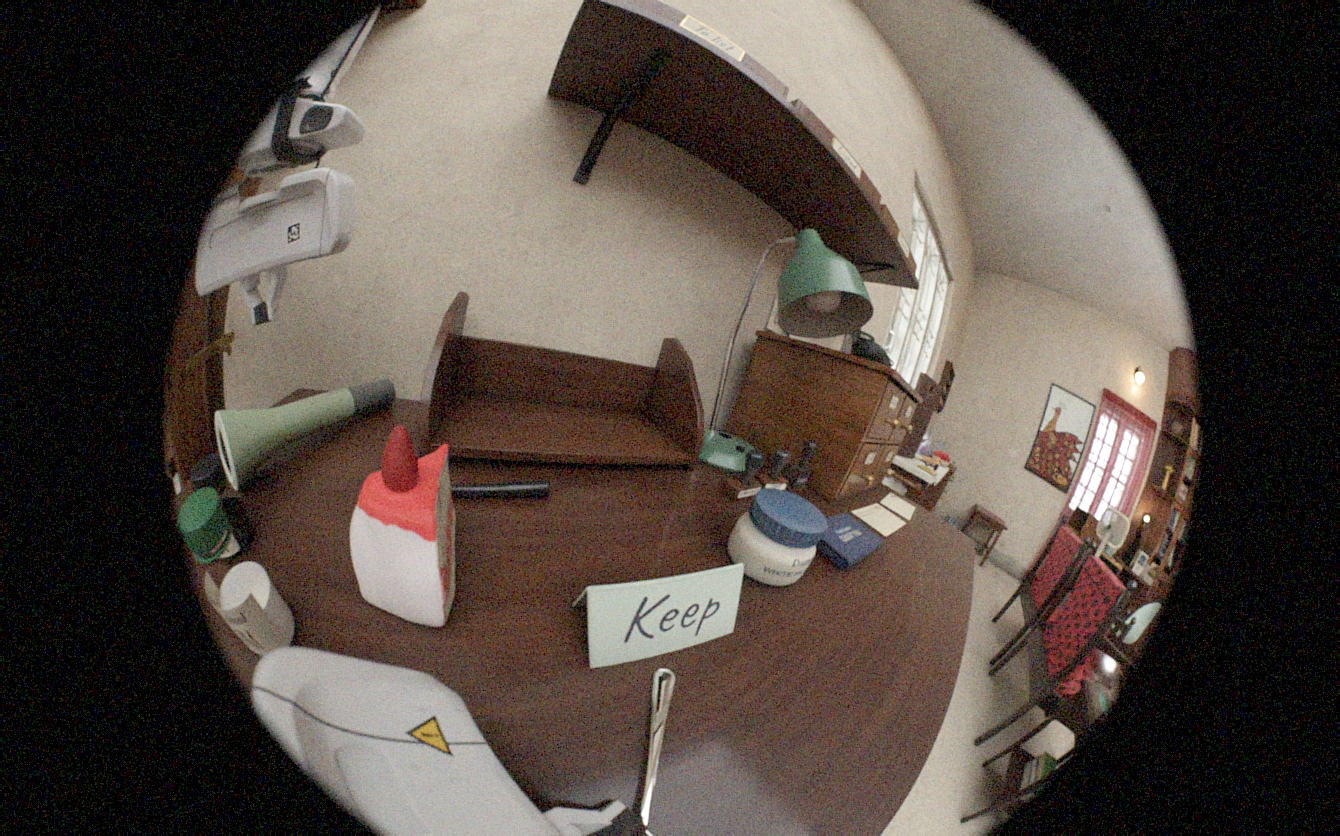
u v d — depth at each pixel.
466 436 0.254
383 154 0.139
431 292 0.293
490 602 0.131
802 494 0.437
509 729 0.065
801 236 0.360
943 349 1.727
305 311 0.163
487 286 0.337
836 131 0.487
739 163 0.378
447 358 0.256
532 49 0.151
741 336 0.614
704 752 0.080
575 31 0.100
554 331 0.420
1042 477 1.389
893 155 0.637
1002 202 0.910
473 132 0.207
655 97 0.238
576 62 0.158
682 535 0.264
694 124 0.293
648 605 0.136
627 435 0.401
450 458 0.244
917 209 0.984
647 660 0.133
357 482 0.147
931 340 1.673
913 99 0.555
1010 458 1.768
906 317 1.227
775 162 0.343
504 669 0.096
